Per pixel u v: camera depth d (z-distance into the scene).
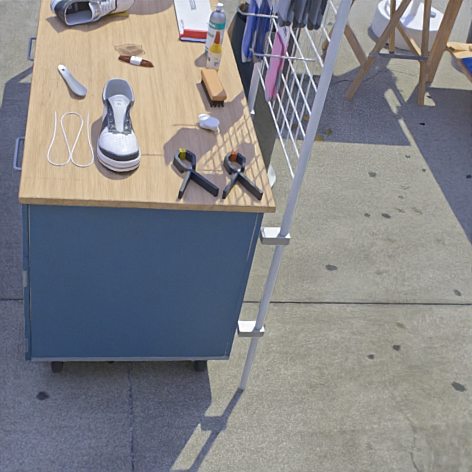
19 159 2.983
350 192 3.173
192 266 1.954
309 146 1.732
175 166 1.886
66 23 2.321
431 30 4.245
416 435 2.281
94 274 1.924
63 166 1.817
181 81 2.210
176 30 2.449
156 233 1.862
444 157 3.501
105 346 2.111
